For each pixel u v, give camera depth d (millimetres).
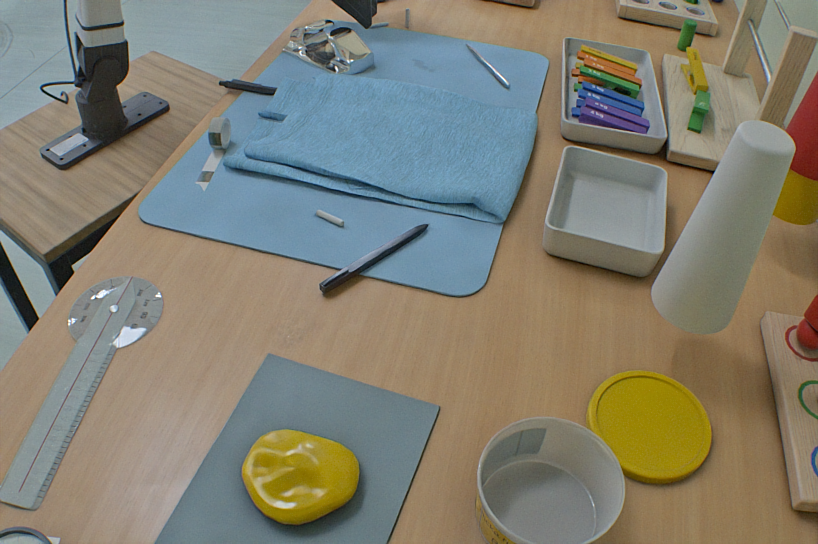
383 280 621
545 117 833
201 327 574
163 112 966
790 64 646
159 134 928
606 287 624
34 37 2623
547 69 921
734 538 447
